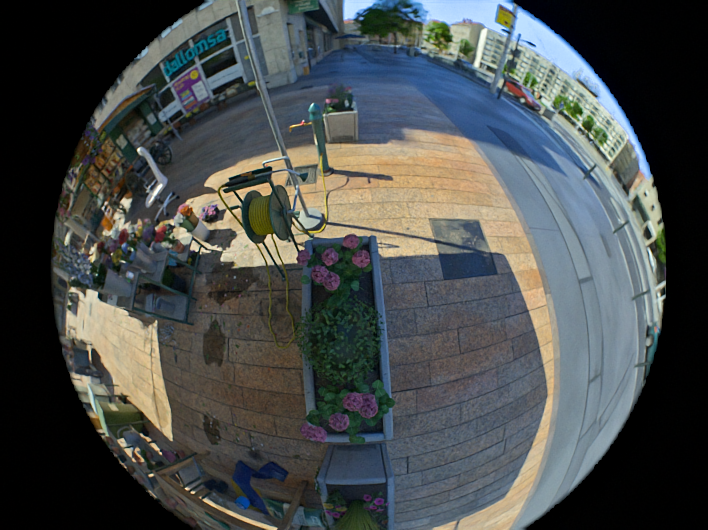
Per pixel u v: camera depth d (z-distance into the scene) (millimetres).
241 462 827
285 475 847
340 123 1986
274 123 774
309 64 5635
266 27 1785
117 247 671
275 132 830
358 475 625
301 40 4028
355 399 587
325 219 1733
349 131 2119
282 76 4003
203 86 3130
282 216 1047
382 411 689
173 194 2140
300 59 4407
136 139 1274
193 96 3296
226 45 1922
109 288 441
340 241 1110
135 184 1867
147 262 890
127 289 621
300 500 579
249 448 935
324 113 1846
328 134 2136
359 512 375
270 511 439
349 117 1908
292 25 2432
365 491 539
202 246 1590
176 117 4238
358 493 532
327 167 1926
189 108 3718
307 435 583
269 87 4309
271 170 762
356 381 728
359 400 595
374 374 869
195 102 3621
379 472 643
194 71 2224
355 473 646
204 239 1699
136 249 785
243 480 621
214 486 447
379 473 633
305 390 804
